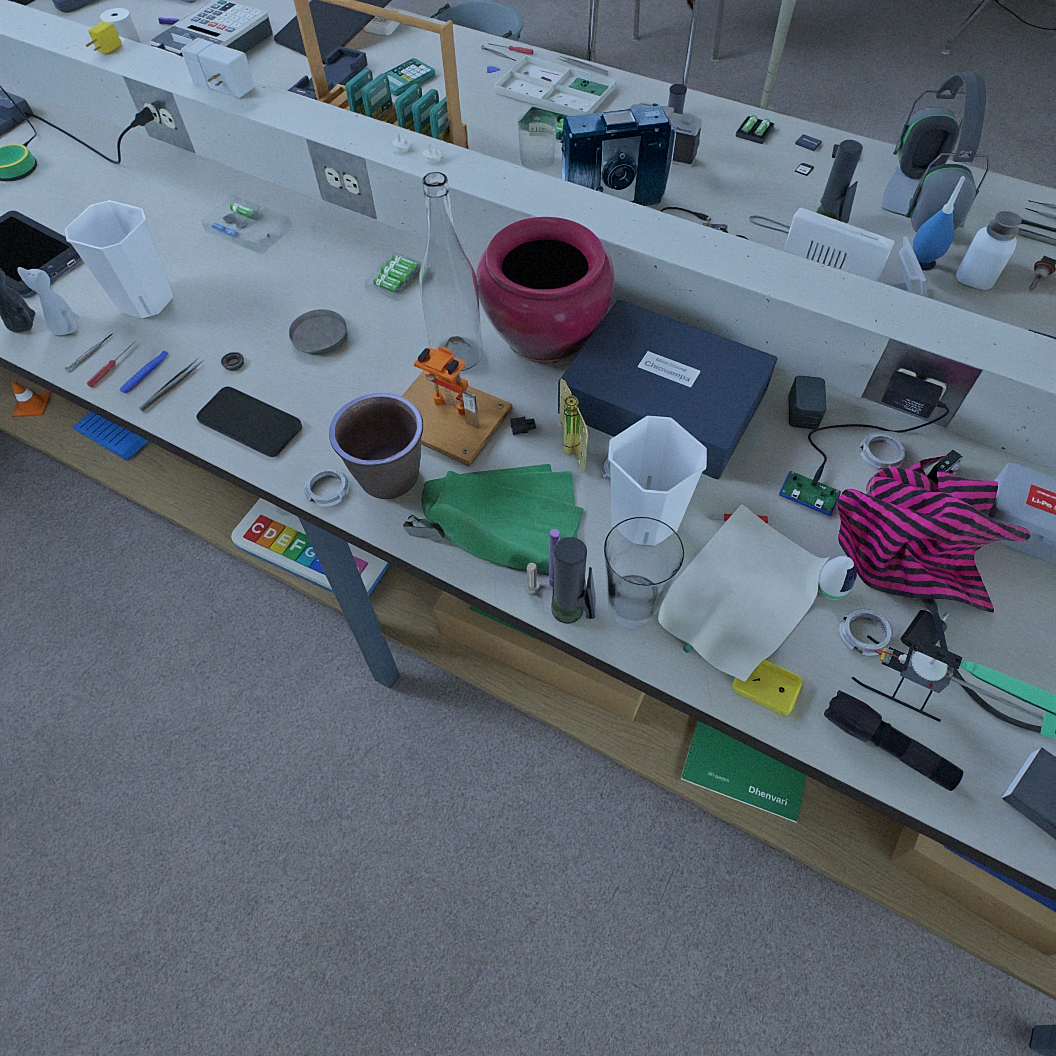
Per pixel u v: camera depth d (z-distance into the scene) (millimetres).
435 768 1639
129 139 1548
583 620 977
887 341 1069
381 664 1621
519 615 981
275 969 1447
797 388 1122
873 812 1349
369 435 1088
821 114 2900
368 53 1710
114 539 1953
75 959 1460
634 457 1004
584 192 1242
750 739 901
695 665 943
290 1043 1385
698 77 3047
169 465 1771
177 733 1687
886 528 963
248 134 1399
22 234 1373
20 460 2090
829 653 948
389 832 1573
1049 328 1235
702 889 1508
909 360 1074
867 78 3026
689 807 1590
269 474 1104
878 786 864
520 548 1006
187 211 1424
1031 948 1236
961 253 1332
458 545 1020
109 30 1474
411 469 1039
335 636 1803
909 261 1222
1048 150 2761
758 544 1030
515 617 982
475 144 1522
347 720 1697
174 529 1966
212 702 1723
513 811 1591
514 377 1196
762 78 3037
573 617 965
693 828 1568
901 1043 1372
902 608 979
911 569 954
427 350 1064
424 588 1594
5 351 1241
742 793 1362
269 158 1419
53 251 1348
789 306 1105
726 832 1563
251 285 1315
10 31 1542
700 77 3047
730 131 1533
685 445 960
